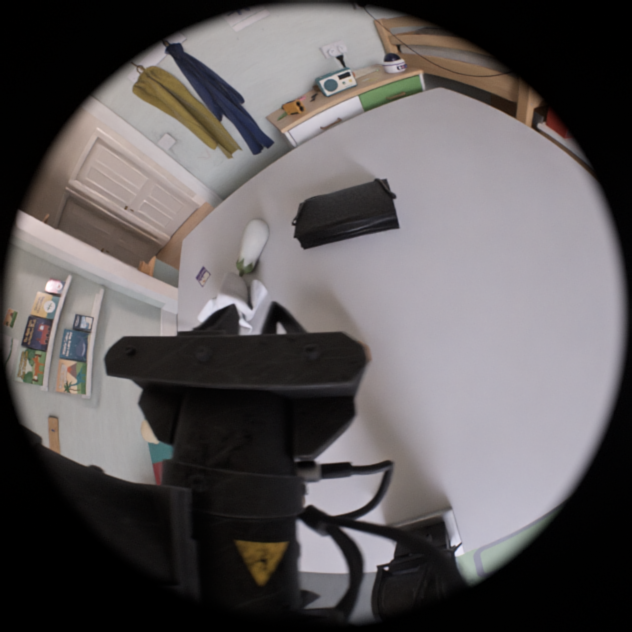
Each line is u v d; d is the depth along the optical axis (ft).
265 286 1.779
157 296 6.065
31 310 2.193
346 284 1.449
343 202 1.419
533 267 0.883
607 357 0.471
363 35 1.731
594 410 0.451
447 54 1.295
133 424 3.908
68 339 3.076
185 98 1.995
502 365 0.874
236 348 0.235
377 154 1.699
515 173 1.026
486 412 0.846
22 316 1.915
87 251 3.783
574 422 0.521
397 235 1.379
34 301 2.320
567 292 0.727
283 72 2.328
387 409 1.104
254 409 0.249
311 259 1.645
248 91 2.502
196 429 0.214
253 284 1.587
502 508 0.578
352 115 2.422
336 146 2.007
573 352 0.641
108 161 5.094
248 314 1.560
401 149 1.593
